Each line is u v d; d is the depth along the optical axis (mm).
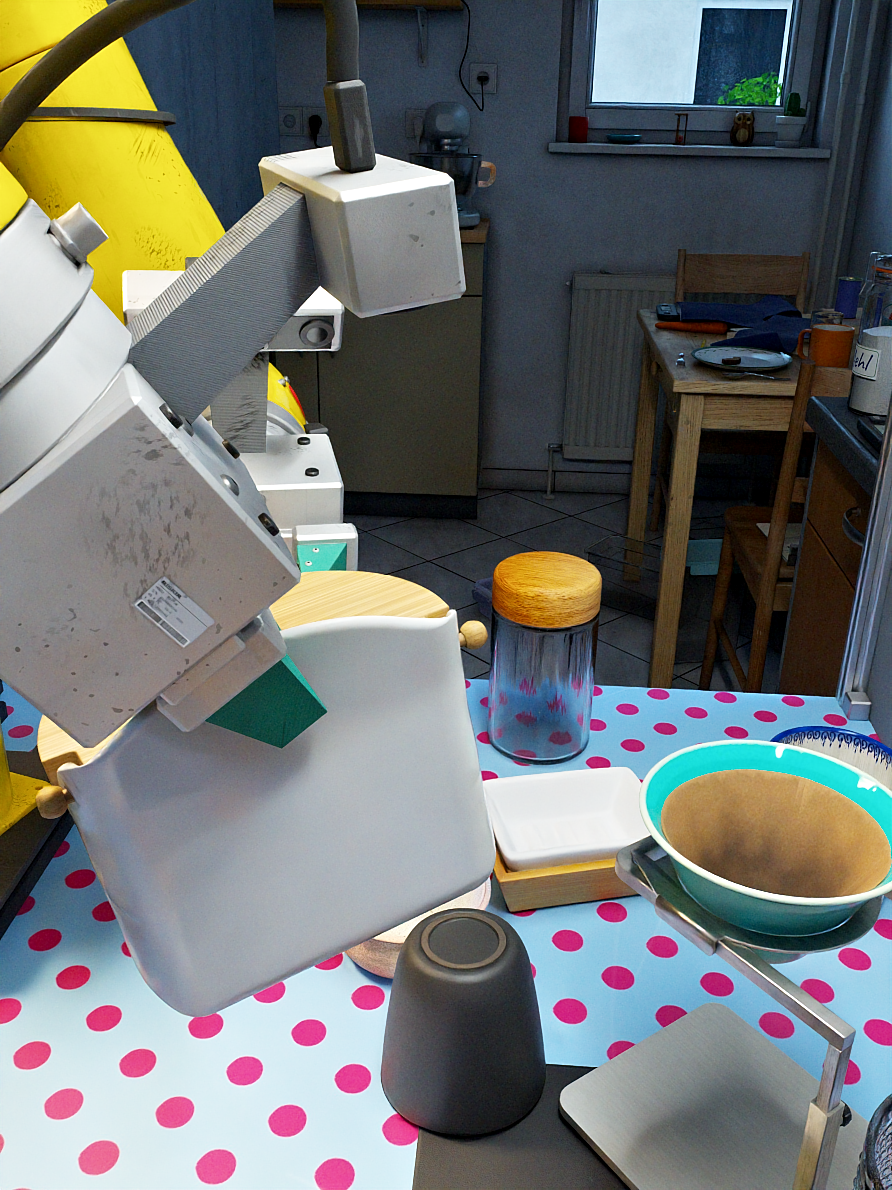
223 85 2242
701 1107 562
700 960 675
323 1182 533
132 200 514
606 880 707
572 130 3398
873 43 3197
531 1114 567
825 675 1552
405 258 226
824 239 3424
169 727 298
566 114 3464
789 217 3452
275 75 2617
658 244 3510
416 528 3511
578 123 3383
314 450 502
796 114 3318
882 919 712
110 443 226
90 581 237
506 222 3512
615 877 706
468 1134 551
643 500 3057
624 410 3630
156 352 251
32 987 645
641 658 2726
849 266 3476
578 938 691
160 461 231
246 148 2417
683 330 2636
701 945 458
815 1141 429
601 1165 541
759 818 522
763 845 520
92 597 238
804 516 1698
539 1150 548
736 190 3430
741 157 3391
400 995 555
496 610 836
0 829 699
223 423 488
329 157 273
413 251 226
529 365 3693
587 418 3654
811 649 1628
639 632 2857
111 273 520
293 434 535
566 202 3476
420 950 555
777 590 2079
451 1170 537
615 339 3543
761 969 438
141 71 1794
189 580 244
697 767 519
